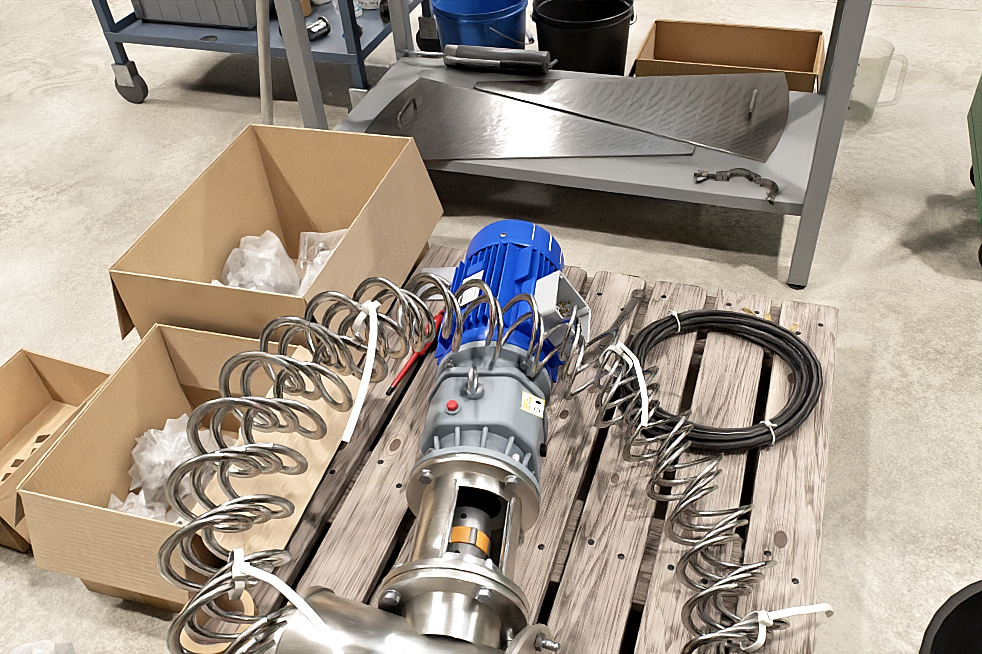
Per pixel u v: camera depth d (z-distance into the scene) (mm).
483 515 1119
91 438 1331
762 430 1301
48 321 1895
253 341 1408
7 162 2441
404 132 2002
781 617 1012
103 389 1343
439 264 1719
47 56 2984
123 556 1189
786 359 1431
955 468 1442
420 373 1491
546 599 1245
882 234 1929
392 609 1038
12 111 2682
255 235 1844
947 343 1661
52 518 1202
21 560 1429
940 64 2509
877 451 1480
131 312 1483
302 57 1830
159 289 1419
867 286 1801
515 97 2095
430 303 1630
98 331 1858
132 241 2105
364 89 2347
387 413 1445
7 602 1371
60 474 1277
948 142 2194
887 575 1304
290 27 1790
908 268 1835
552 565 1196
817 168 1613
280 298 1350
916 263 1846
